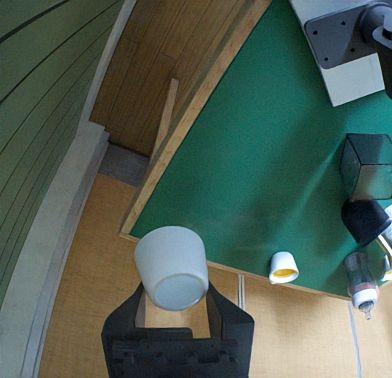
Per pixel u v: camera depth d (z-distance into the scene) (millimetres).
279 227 636
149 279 244
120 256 1019
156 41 1041
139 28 1004
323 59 361
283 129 473
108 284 934
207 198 584
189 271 241
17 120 416
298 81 414
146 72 1130
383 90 408
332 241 668
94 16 579
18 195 592
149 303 959
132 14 963
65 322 787
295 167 525
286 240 666
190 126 477
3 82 304
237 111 455
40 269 804
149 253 257
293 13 344
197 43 1045
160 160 525
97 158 1204
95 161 1190
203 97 441
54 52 449
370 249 691
